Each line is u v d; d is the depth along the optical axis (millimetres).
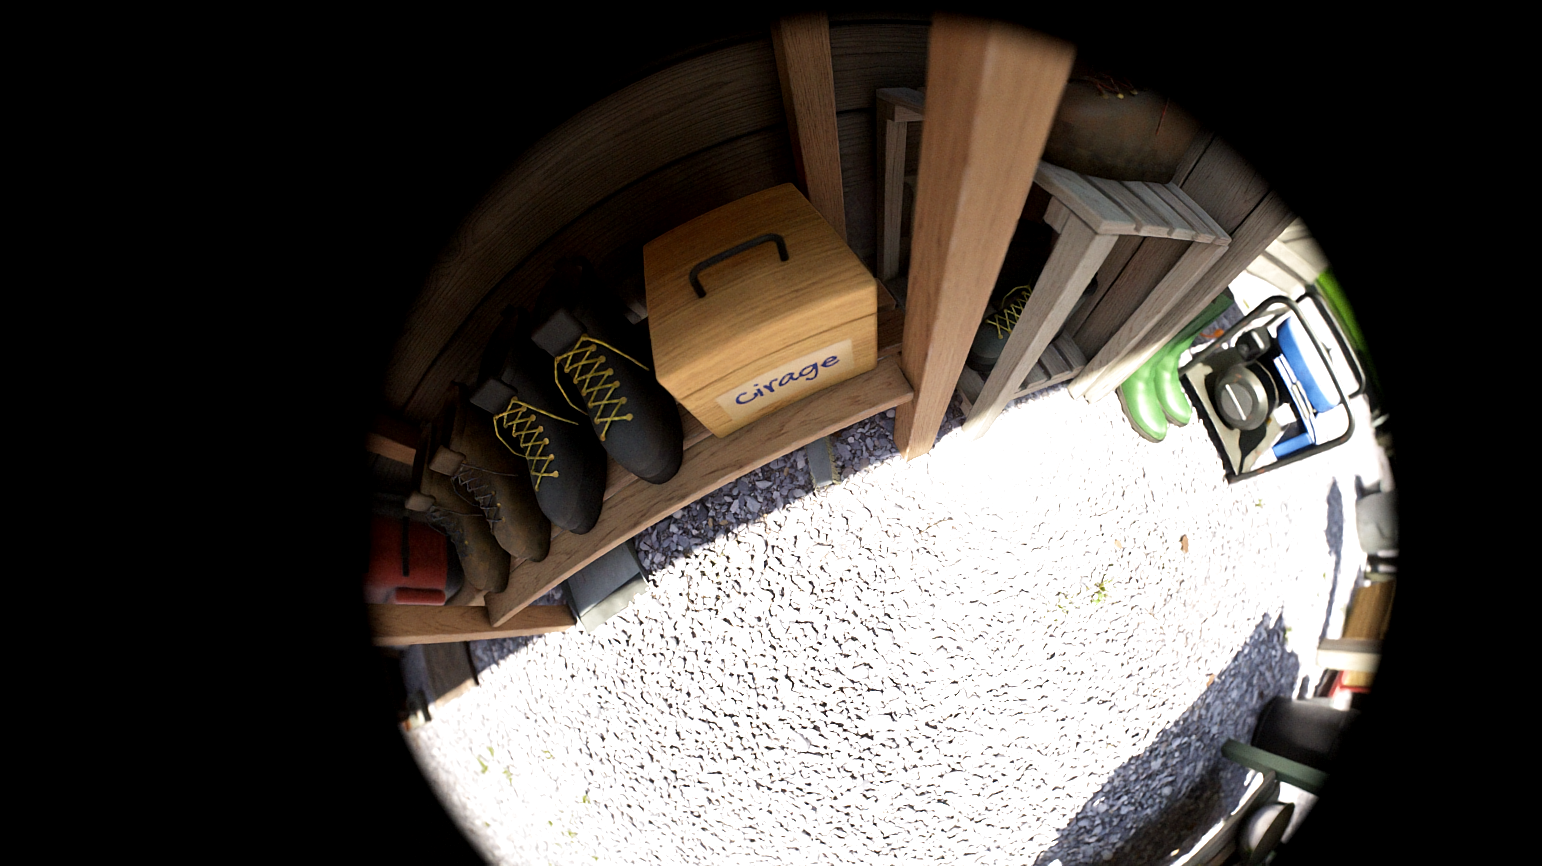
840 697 596
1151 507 656
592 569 628
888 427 681
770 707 601
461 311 202
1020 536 647
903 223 542
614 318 309
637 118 155
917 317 301
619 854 496
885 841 541
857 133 309
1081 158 162
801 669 610
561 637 603
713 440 407
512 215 159
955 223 168
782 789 570
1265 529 645
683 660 611
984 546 647
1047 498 669
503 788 499
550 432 304
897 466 678
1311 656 567
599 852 486
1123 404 682
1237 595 613
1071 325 621
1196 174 171
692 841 524
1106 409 705
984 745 587
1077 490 663
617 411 317
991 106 81
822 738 582
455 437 224
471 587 423
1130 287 421
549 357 298
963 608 622
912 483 661
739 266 281
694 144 235
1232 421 587
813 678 615
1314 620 582
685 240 295
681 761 567
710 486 400
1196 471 672
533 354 263
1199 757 539
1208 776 522
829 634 616
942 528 645
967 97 81
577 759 548
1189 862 301
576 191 199
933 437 589
